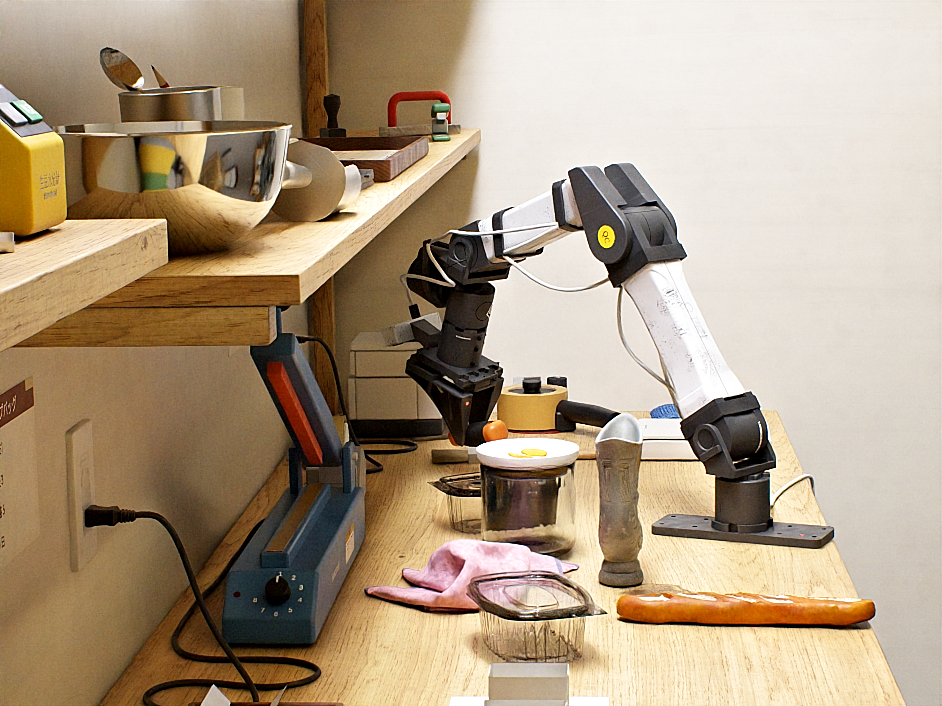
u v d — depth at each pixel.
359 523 2.374
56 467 1.751
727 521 2.407
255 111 2.754
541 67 3.191
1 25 1.604
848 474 3.251
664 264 2.464
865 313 3.213
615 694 1.863
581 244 3.226
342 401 2.855
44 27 1.726
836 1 3.148
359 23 3.199
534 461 2.299
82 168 1.382
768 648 1.991
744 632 2.045
